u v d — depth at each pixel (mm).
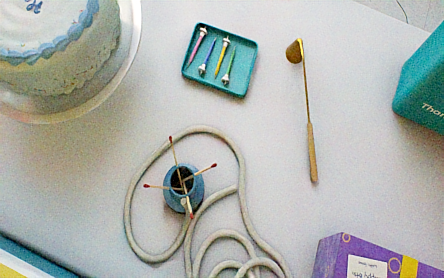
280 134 716
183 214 676
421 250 667
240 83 736
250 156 705
